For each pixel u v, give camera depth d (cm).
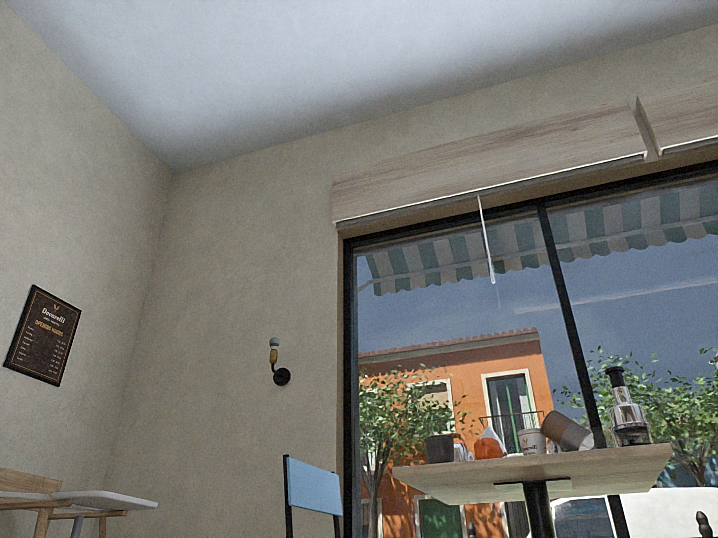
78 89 328.0
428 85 340.1
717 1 293.8
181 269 352.8
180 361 313.9
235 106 352.3
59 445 267.8
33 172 284.0
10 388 248.4
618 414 135.9
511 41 313.4
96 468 287.0
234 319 316.1
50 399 267.8
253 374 292.0
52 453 263.1
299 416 269.9
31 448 252.9
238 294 324.9
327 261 314.3
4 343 249.8
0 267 255.1
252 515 252.3
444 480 149.7
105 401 301.8
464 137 326.9
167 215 386.0
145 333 334.7
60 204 297.5
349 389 279.0
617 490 172.7
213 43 311.1
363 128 361.9
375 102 351.4
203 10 293.2
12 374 250.7
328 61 323.2
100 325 309.0
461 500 187.5
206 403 292.9
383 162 329.1
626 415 134.5
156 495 274.8
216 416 286.5
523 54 321.3
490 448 143.0
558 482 152.5
